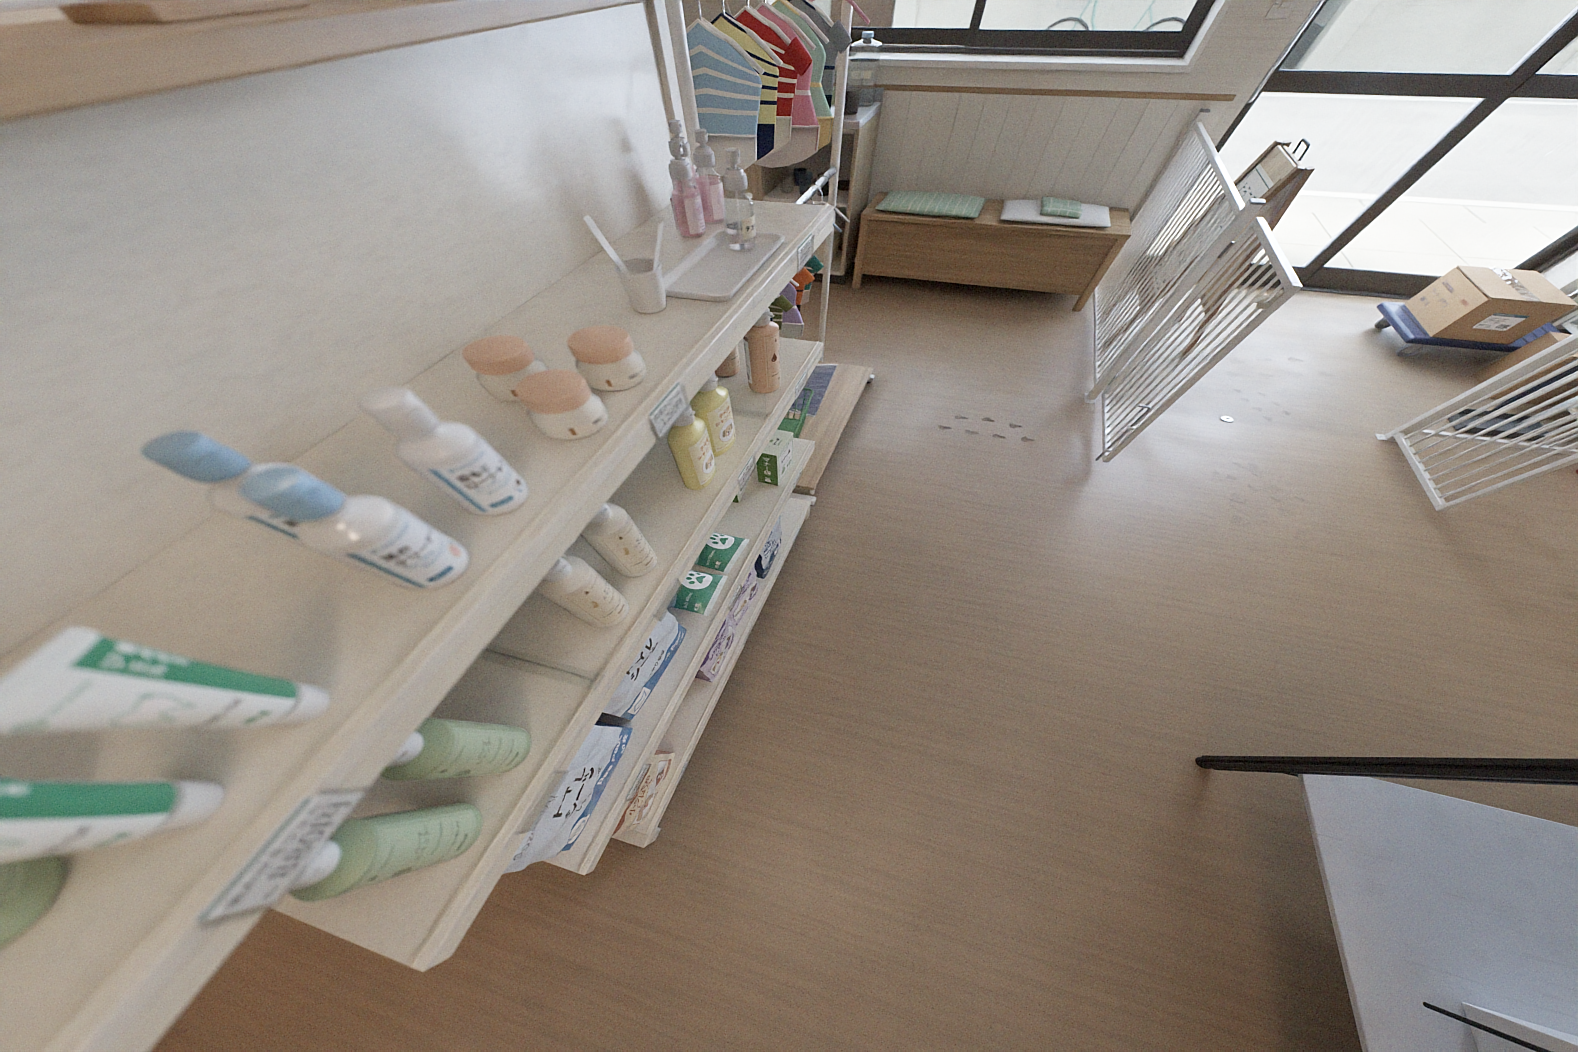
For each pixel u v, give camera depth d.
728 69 0.671
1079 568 1.455
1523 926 0.768
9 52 0.186
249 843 0.211
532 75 0.439
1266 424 1.848
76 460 0.270
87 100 0.204
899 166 2.313
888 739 1.160
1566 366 1.424
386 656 0.265
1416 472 1.612
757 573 1.295
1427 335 2.002
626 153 0.580
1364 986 0.729
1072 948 0.919
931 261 2.370
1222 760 1.055
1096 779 1.099
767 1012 0.873
